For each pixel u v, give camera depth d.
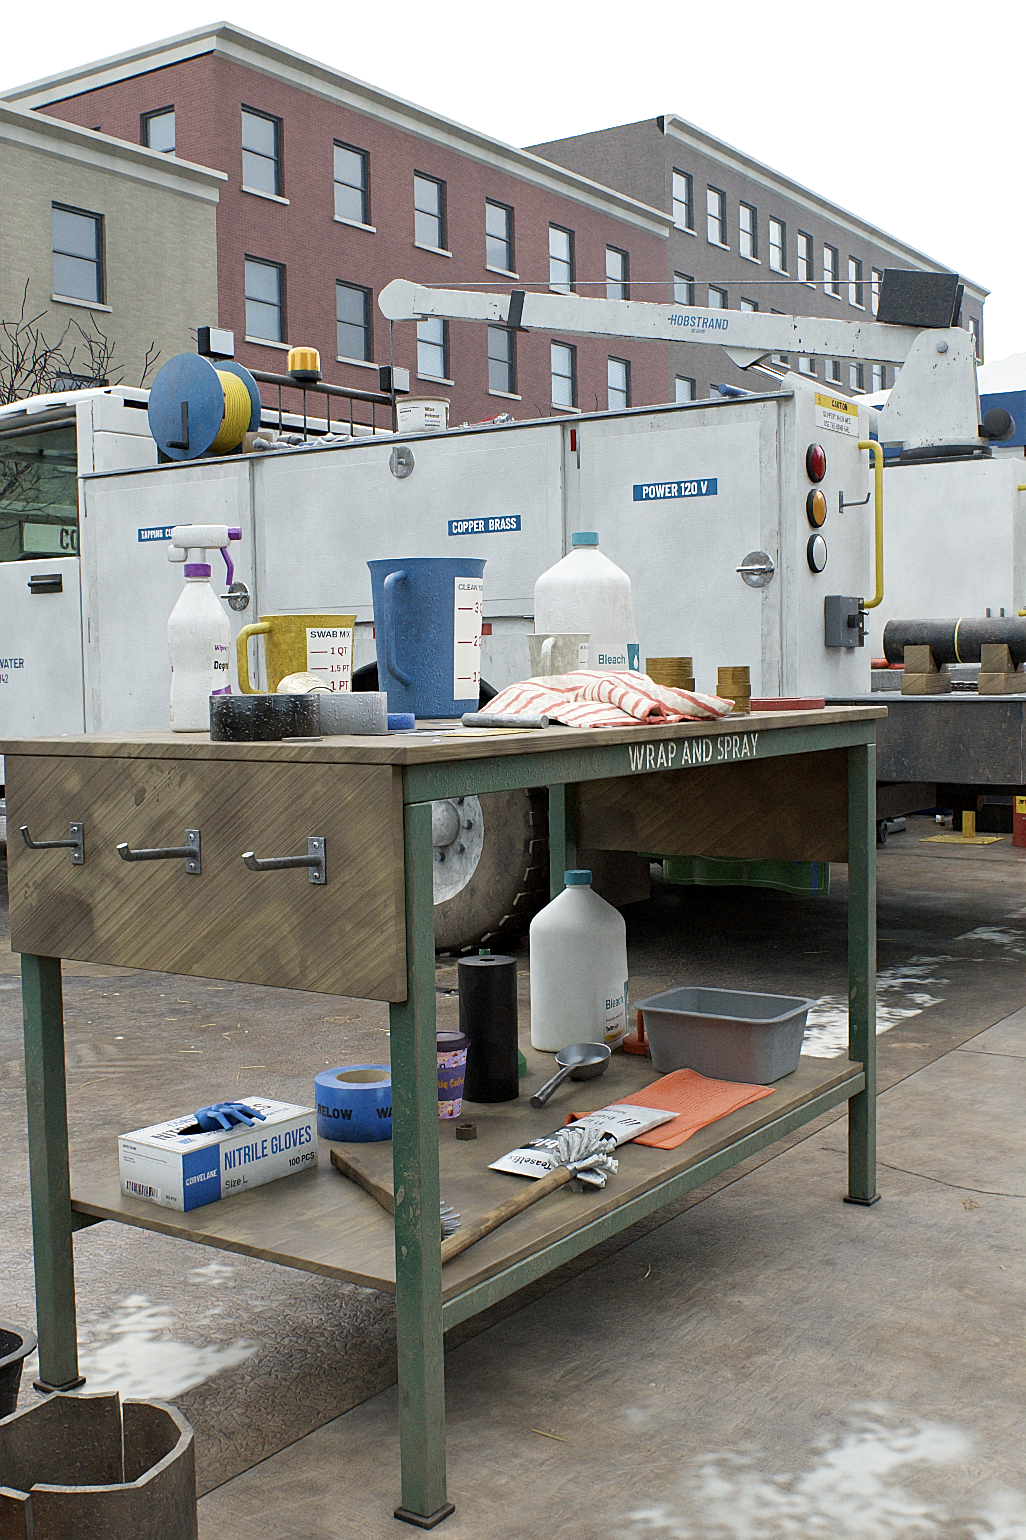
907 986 4.478
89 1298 2.341
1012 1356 2.087
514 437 4.738
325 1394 2.019
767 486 4.300
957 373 6.048
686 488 4.432
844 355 6.220
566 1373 2.069
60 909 1.934
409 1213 1.687
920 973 4.653
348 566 5.114
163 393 5.736
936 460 5.964
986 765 4.068
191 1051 3.857
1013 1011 4.133
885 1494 1.745
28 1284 2.396
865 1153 2.685
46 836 1.940
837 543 4.503
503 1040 2.467
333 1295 2.342
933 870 6.900
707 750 2.184
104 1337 2.201
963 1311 2.237
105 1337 2.201
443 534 4.900
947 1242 2.506
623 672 2.235
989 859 7.236
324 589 5.175
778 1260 2.448
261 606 5.361
